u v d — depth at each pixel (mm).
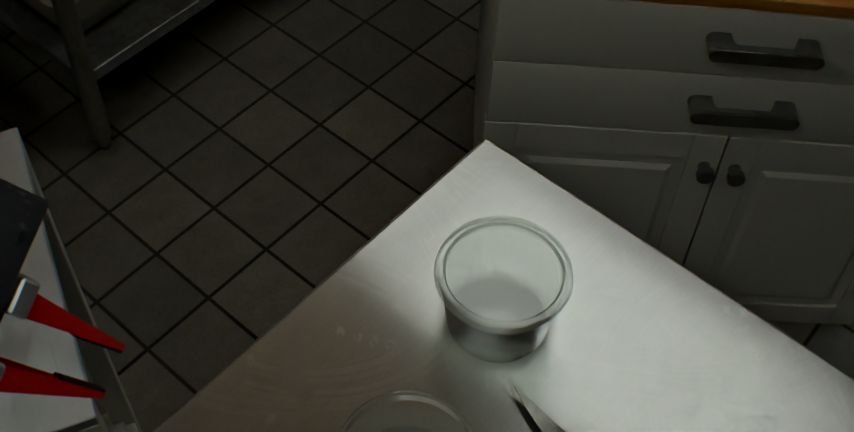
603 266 1001
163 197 2154
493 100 1580
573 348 944
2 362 502
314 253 2080
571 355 939
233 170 2204
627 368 933
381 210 2152
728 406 911
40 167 2193
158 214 2126
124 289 2011
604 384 922
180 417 888
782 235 1799
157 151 2230
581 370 930
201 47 2431
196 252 2071
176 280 2029
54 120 2277
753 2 1405
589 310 970
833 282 1902
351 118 2306
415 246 1008
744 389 922
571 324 960
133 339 1943
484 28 1930
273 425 887
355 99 2342
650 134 1619
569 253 1009
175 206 2140
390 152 2249
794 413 908
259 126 2283
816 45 1441
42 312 508
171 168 2202
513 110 1594
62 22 1928
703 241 1823
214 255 2068
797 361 941
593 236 1022
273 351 932
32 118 2279
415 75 2394
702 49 1477
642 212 1769
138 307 1987
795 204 1732
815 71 1496
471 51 2449
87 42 2118
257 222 2122
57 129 2261
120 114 2293
